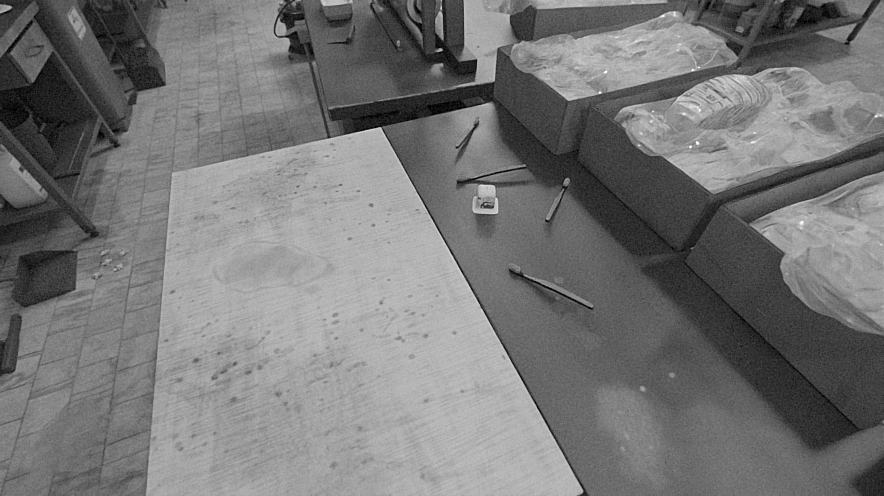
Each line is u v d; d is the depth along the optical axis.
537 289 0.840
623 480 0.603
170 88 3.285
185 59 3.658
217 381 0.715
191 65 3.571
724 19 3.449
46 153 2.179
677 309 0.802
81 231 2.188
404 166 1.130
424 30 1.502
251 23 4.238
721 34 3.365
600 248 0.914
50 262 2.037
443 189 1.060
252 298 0.834
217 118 2.959
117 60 3.663
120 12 3.872
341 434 0.652
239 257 0.910
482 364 0.730
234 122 2.919
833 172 0.844
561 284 0.847
